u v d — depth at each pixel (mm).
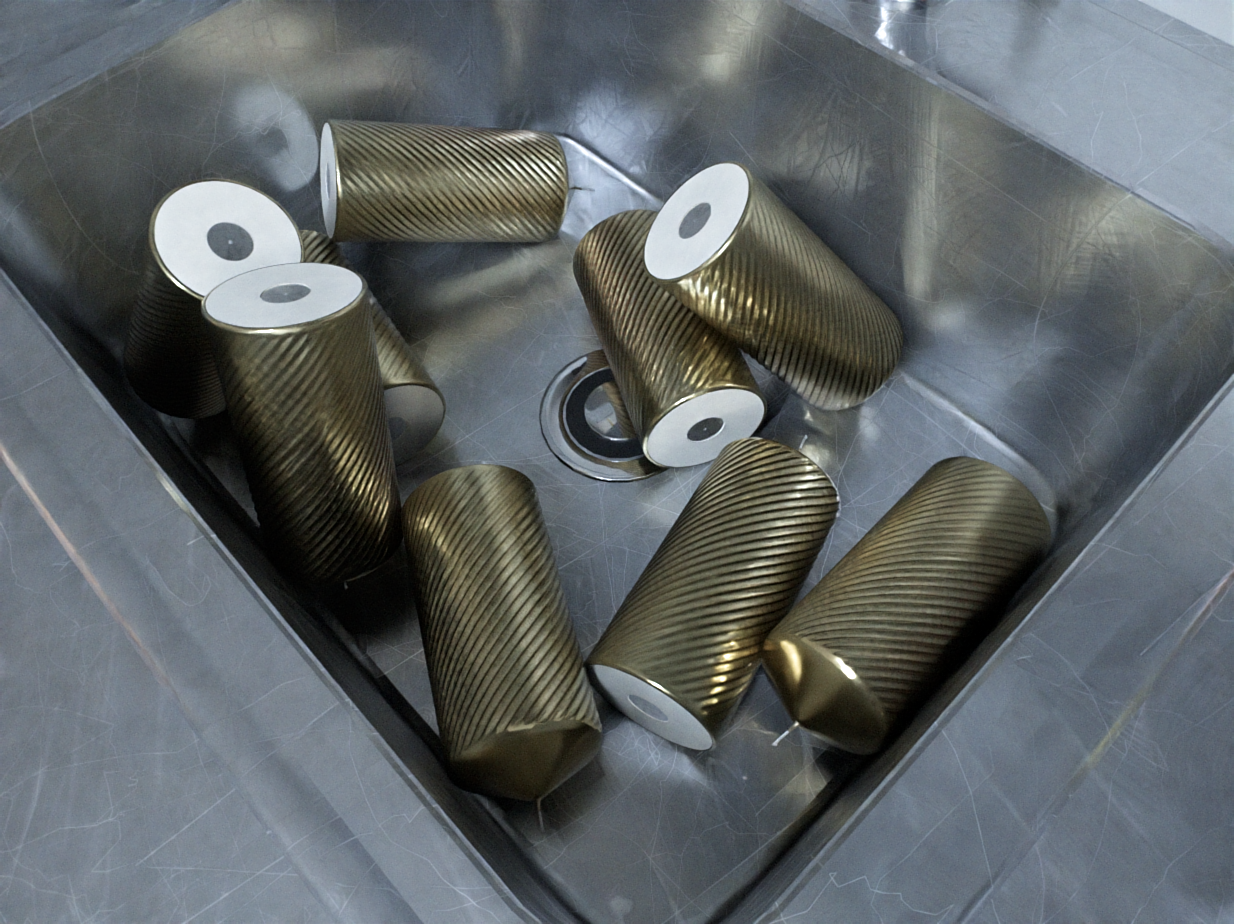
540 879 404
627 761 445
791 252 448
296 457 410
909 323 528
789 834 425
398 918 254
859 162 488
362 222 535
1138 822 263
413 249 617
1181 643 287
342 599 492
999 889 256
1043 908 253
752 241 433
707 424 495
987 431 528
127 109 474
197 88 493
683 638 405
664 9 527
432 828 267
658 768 443
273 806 270
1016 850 258
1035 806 263
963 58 432
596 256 533
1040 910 253
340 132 523
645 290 508
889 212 492
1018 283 458
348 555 444
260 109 525
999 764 271
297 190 572
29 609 309
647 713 432
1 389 351
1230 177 389
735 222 430
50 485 328
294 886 263
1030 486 512
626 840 427
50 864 267
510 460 532
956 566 411
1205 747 273
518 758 379
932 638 396
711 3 499
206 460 539
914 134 452
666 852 424
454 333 580
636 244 524
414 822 268
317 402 398
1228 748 273
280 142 545
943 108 432
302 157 561
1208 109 410
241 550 373
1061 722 275
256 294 403
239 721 283
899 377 552
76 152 468
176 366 476
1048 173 412
